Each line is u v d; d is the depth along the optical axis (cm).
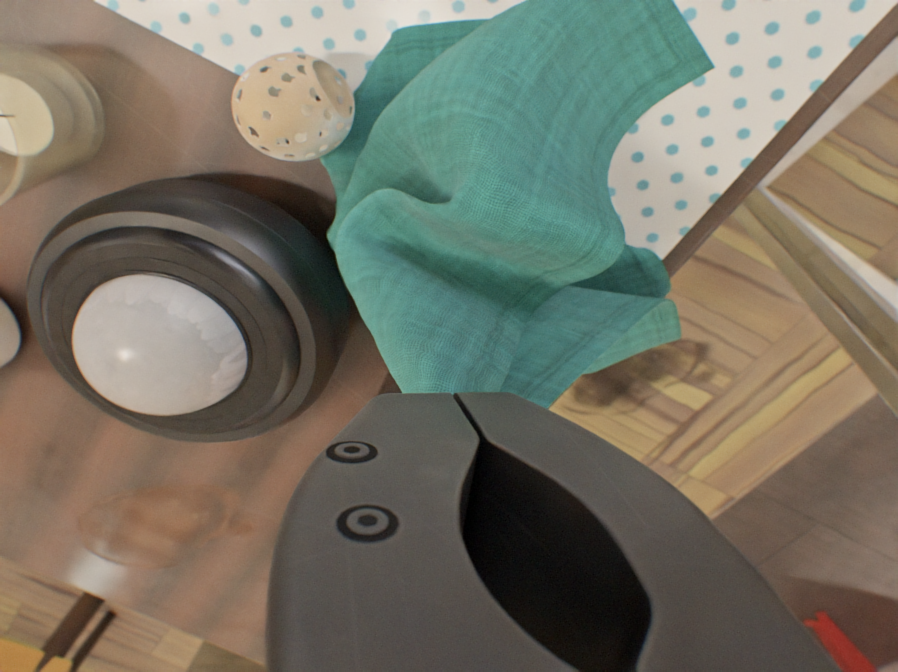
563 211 22.0
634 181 30.3
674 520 10.2
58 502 46.9
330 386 38.7
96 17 30.2
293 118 25.0
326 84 29.2
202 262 28.1
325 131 29.9
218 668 115.1
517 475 11.8
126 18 30.1
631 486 10.9
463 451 11.7
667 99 28.4
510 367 22.8
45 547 49.6
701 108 28.4
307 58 26.0
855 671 134.4
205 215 28.1
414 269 24.1
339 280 32.4
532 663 7.7
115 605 175.6
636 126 29.1
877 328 48.6
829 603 141.1
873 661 147.5
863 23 26.2
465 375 18.9
